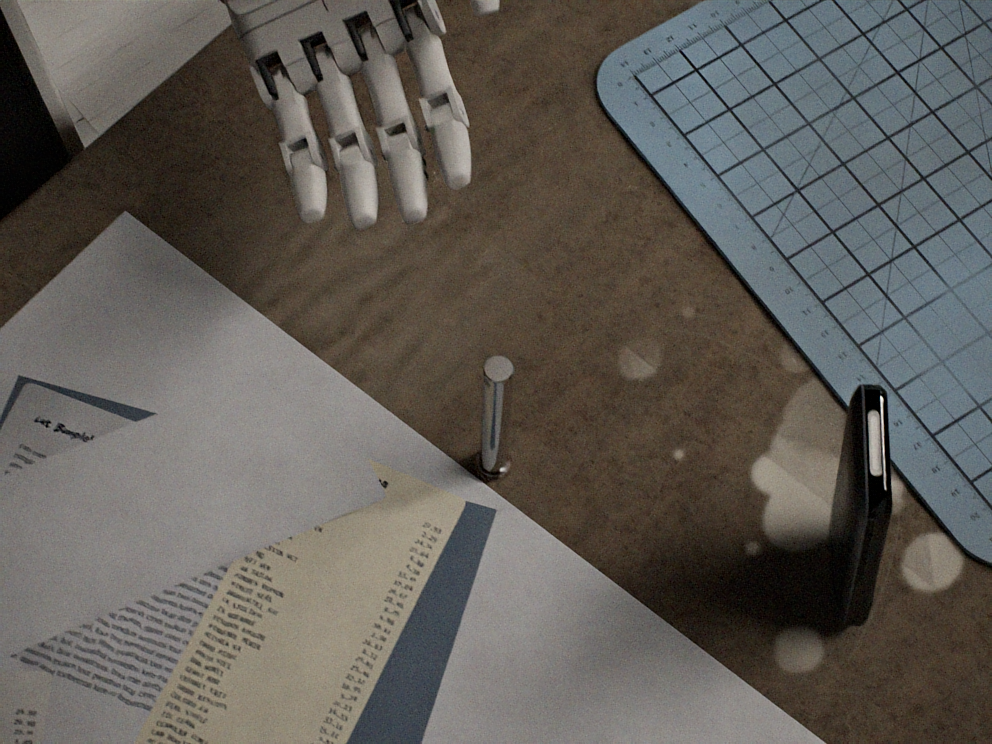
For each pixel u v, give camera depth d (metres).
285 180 1.046
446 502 0.974
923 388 1.002
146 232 1.031
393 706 0.934
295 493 0.973
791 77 1.073
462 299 1.021
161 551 0.961
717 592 0.961
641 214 1.042
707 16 1.088
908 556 0.970
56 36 1.539
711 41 1.081
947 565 0.968
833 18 1.089
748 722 0.935
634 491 0.981
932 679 0.946
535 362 1.007
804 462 0.988
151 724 0.927
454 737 0.929
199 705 0.931
